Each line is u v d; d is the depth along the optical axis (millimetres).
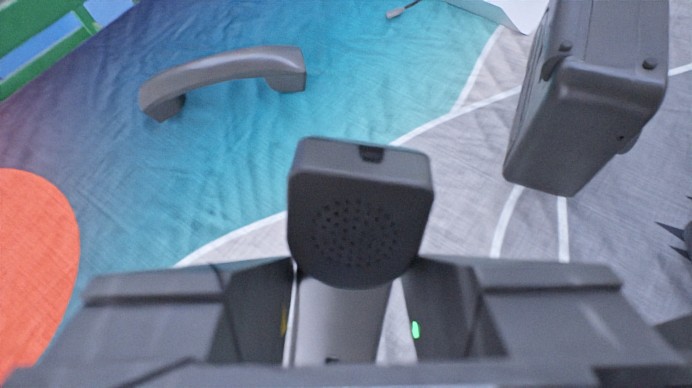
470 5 508
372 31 516
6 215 427
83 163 452
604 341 58
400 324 338
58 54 984
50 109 499
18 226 419
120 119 480
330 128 445
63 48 986
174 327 61
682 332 97
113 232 405
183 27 553
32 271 392
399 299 348
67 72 529
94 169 447
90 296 64
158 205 416
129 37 553
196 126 464
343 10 541
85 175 444
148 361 52
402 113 447
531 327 60
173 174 434
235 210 405
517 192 388
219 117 468
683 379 94
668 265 342
